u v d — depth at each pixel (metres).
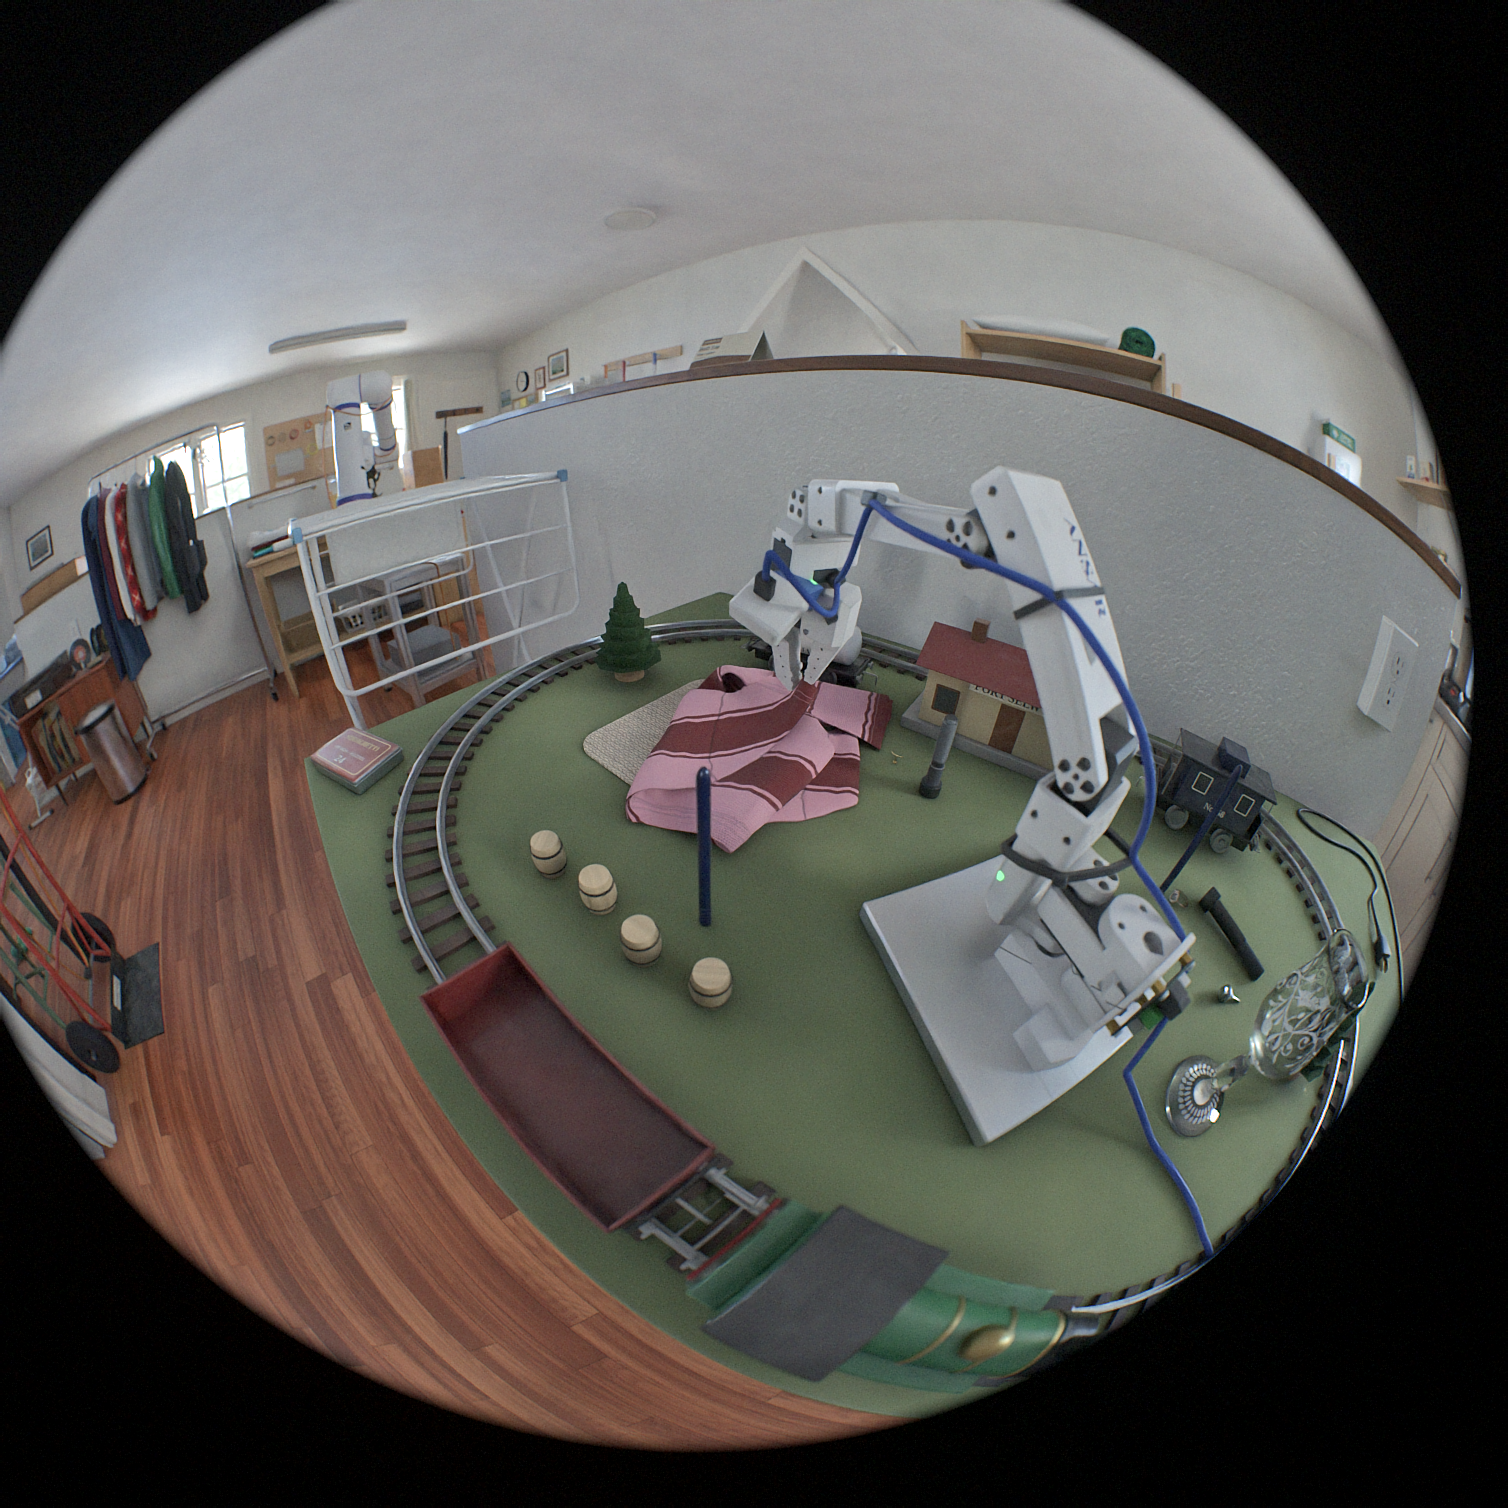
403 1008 0.188
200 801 1.173
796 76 0.566
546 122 0.780
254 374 2.351
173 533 1.196
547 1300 0.233
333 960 0.795
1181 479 0.292
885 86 0.530
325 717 1.773
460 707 0.454
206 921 0.749
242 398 2.555
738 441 0.685
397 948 0.223
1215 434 0.238
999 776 0.359
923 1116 0.141
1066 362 1.391
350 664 2.273
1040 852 0.168
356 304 1.984
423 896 0.257
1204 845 0.237
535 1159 0.094
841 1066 0.173
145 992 0.436
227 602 1.835
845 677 0.486
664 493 0.835
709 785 0.204
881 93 0.574
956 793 0.345
